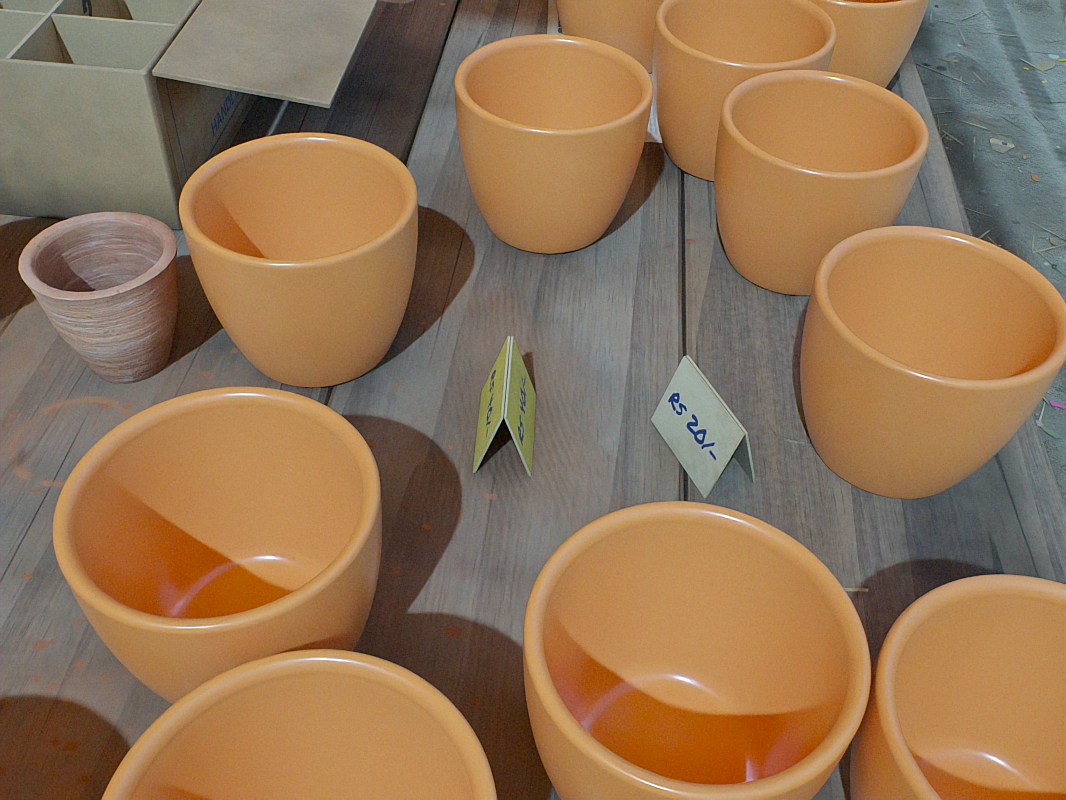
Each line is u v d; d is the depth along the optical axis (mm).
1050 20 2758
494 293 653
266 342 546
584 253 686
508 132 605
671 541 418
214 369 595
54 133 640
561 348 620
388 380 595
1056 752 422
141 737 333
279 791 392
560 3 827
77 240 570
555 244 670
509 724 450
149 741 333
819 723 389
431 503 534
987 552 526
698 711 448
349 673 357
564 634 417
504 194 640
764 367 616
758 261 644
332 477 455
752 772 428
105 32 701
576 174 621
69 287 575
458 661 471
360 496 432
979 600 393
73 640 470
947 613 391
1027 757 430
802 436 578
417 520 526
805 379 535
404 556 510
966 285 554
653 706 449
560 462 557
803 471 560
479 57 660
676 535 416
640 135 634
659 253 689
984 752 438
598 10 799
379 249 521
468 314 637
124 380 580
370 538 398
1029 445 580
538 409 583
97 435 557
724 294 662
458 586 499
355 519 451
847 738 343
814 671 401
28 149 650
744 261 655
